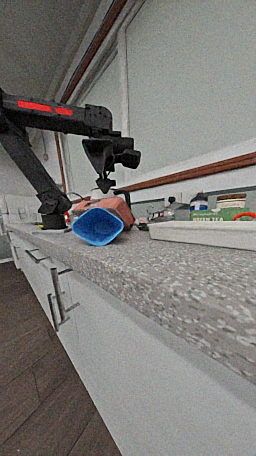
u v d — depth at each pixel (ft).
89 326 0.856
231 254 0.365
